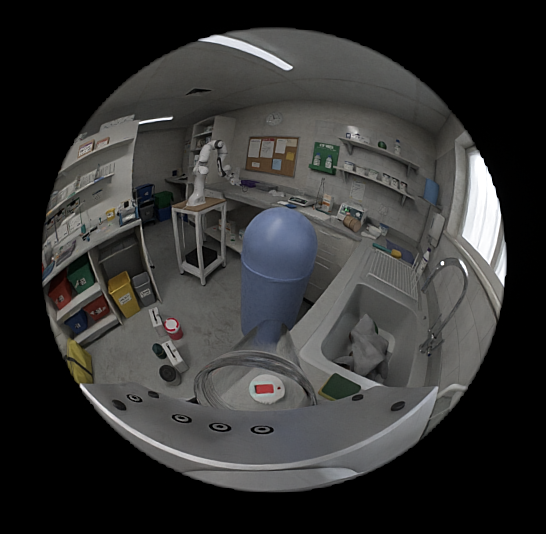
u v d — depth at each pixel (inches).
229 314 63.46
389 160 47.22
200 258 65.90
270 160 81.34
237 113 78.68
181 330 50.09
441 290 21.05
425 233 44.83
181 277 75.88
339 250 54.08
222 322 59.68
